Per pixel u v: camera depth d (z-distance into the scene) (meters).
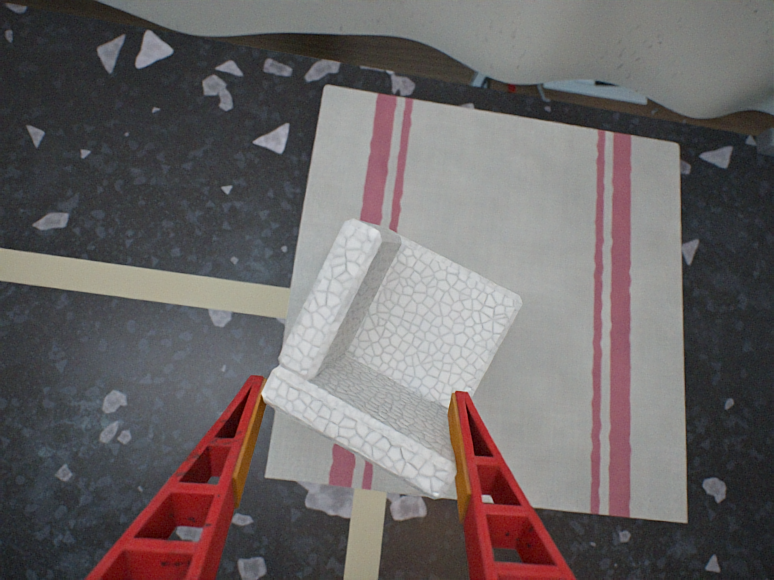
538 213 0.448
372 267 0.154
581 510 0.395
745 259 0.463
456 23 0.437
